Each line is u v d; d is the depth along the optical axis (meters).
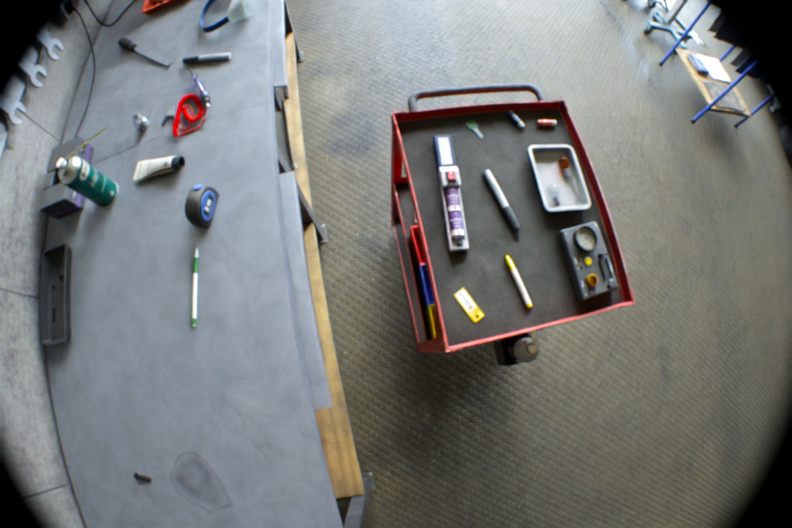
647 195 1.628
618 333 1.498
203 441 0.576
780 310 1.501
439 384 1.468
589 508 1.342
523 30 1.832
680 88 1.798
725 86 1.580
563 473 1.383
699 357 1.465
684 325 1.499
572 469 1.385
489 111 0.805
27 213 0.587
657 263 1.559
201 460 0.569
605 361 1.475
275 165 0.691
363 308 1.525
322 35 1.810
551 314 0.719
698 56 1.586
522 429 1.427
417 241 1.085
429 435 1.428
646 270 1.553
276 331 0.615
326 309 1.296
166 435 0.576
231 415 0.587
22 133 0.541
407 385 1.467
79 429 0.569
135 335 0.611
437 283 0.731
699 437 1.381
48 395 0.578
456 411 1.446
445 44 1.792
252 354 0.607
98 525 0.524
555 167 0.776
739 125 1.716
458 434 1.428
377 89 1.726
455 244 0.728
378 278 1.548
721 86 1.576
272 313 0.620
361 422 1.439
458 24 1.829
